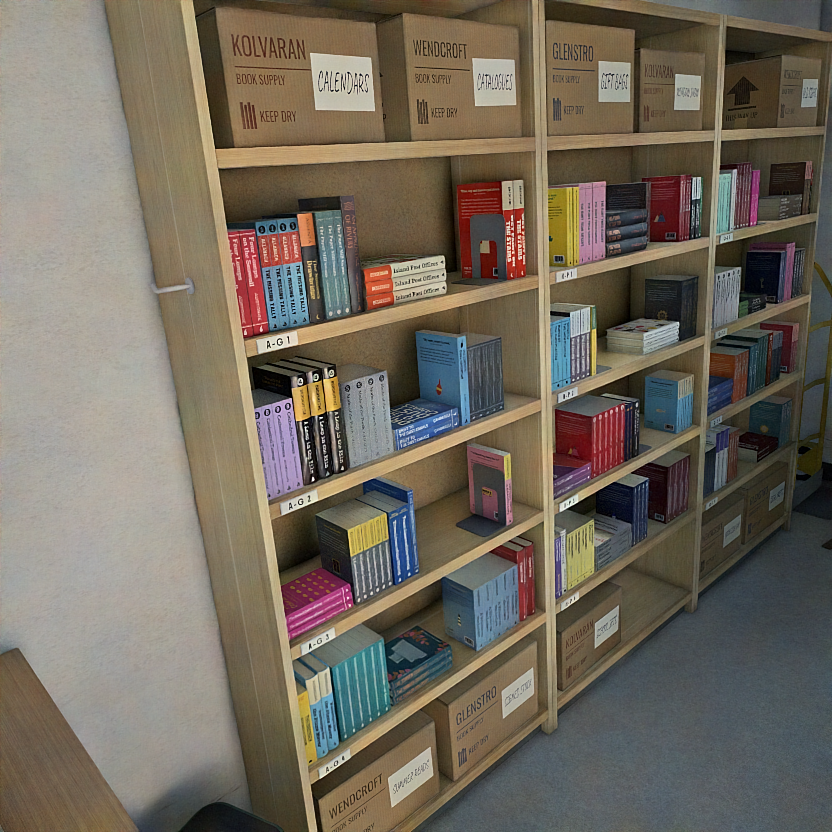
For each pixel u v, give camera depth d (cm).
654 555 297.7
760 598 297.6
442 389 185.6
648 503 271.6
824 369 384.9
